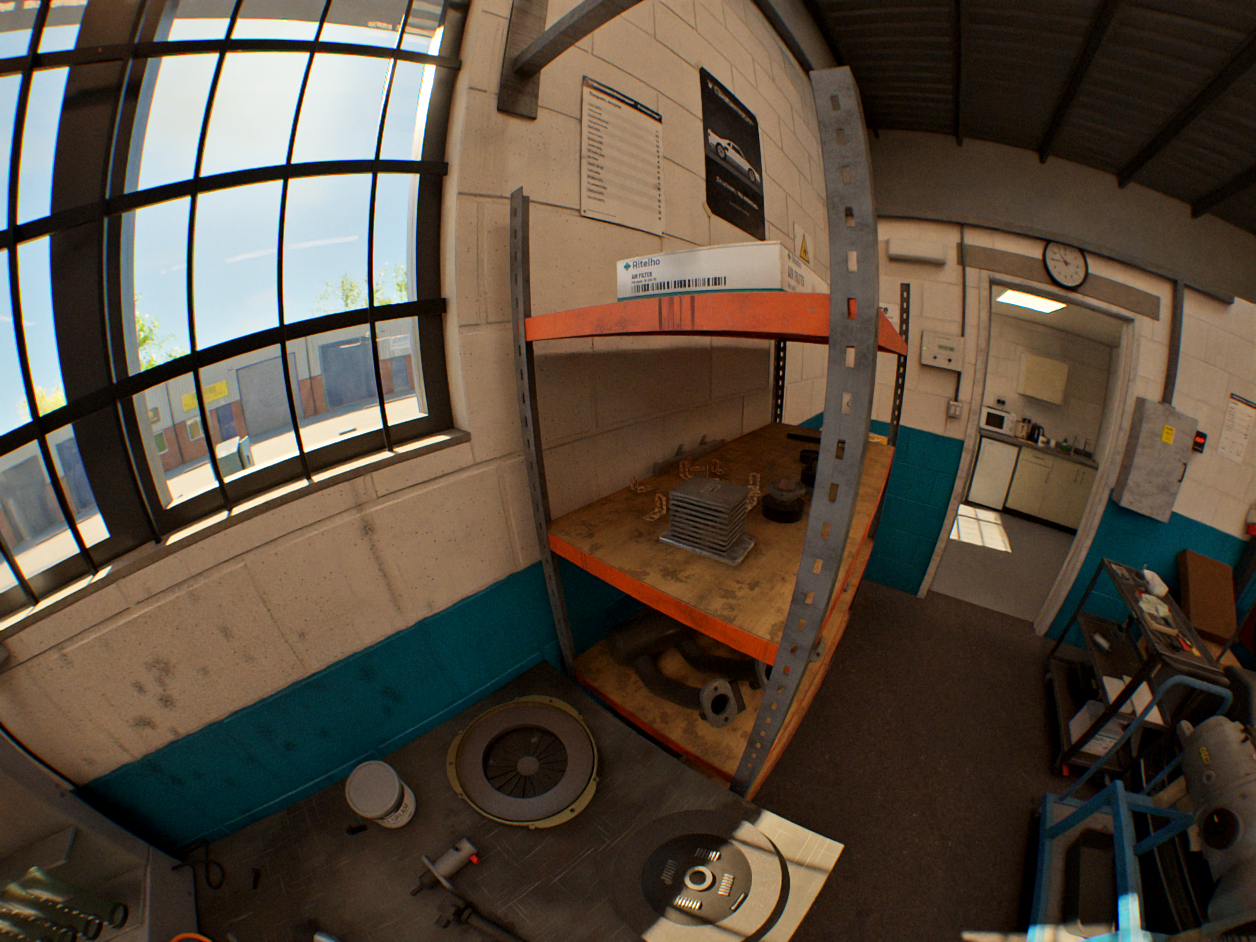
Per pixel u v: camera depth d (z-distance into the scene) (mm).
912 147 2468
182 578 199
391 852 285
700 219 826
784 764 1191
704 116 701
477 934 204
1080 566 1166
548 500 663
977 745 977
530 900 274
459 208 401
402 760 457
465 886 273
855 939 429
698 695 552
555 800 424
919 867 594
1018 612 1665
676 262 357
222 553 254
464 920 208
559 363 641
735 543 565
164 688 147
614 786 476
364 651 452
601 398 744
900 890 541
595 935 234
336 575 405
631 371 790
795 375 1609
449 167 385
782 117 1038
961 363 1464
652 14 420
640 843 370
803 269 351
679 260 354
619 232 647
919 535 1975
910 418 1825
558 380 650
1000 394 3052
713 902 272
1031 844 421
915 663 1556
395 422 512
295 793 307
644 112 560
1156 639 376
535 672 709
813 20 1129
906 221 1390
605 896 294
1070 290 858
